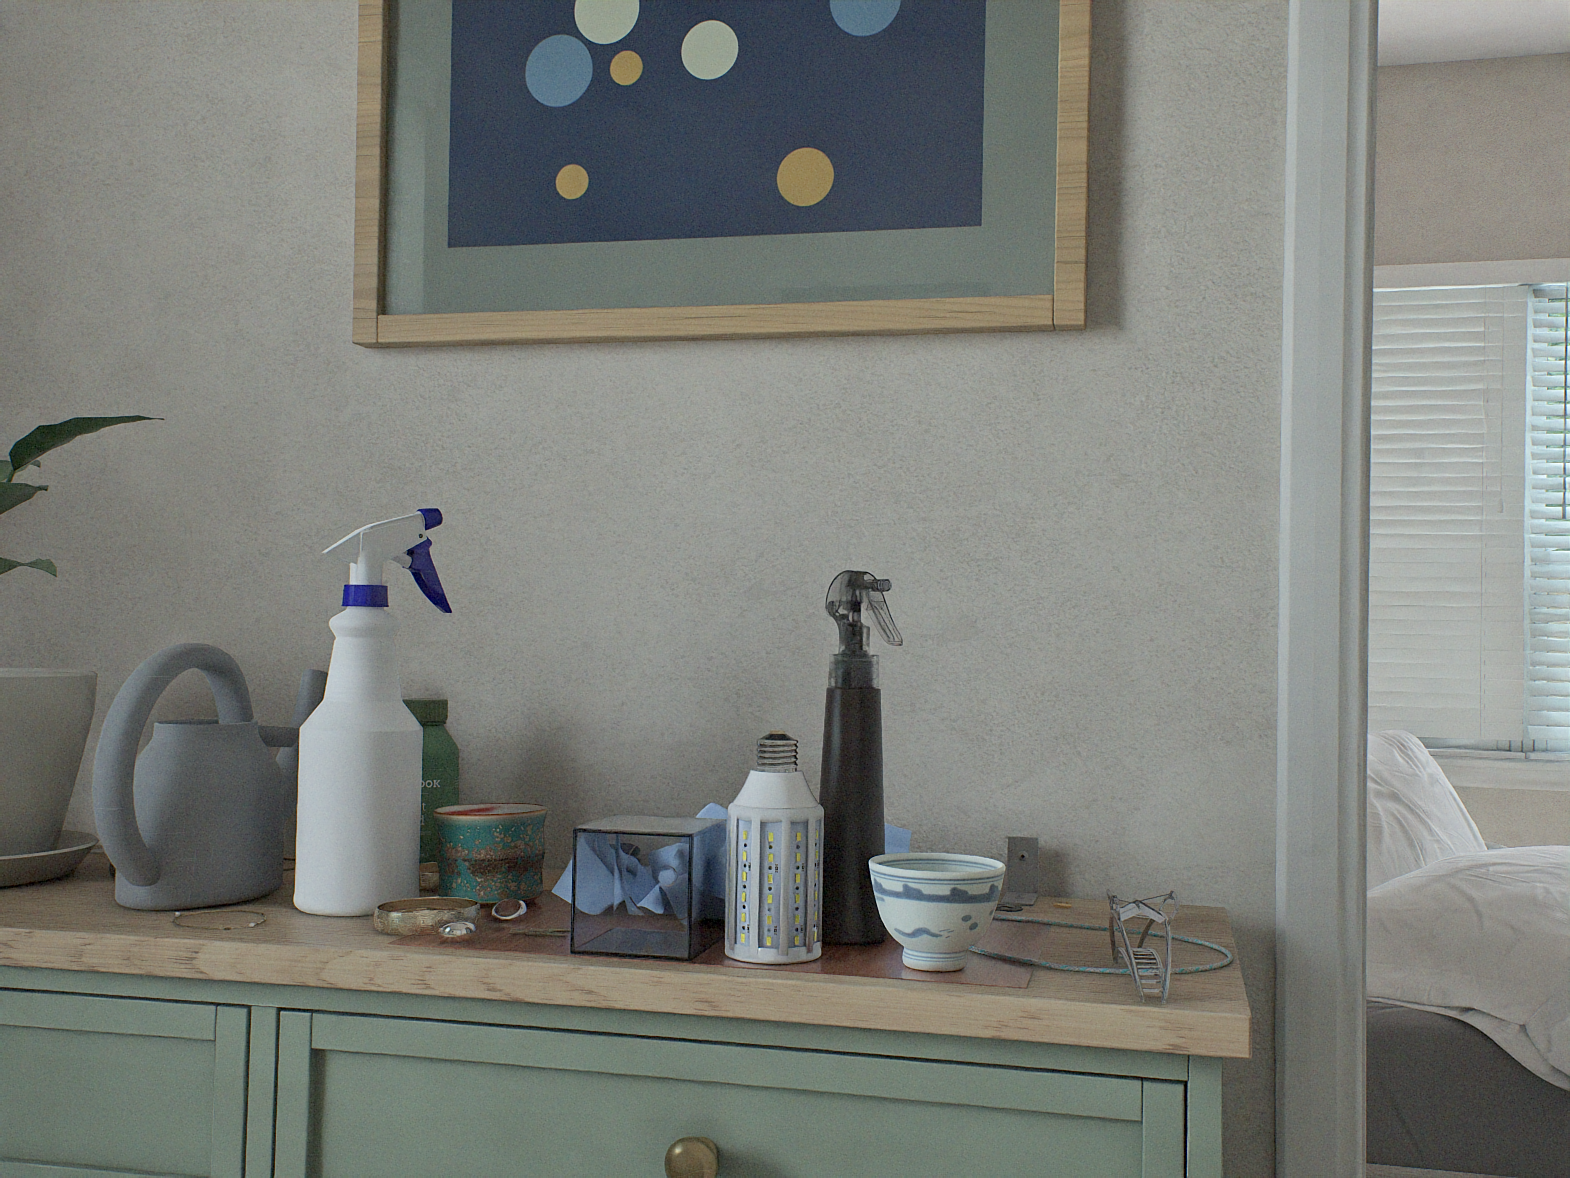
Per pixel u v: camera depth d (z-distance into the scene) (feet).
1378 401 15.712
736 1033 3.025
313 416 4.554
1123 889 3.989
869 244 4.139
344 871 3.508
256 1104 3.258
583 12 4.342
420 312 4.434
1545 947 7.623
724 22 4.247
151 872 3.513
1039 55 4.049
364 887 3.516
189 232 4.663
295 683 4.545
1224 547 3.954
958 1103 2.925
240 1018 3.270
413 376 4.484
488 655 4.408
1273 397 3.936
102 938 3.290
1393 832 9.346
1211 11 3.997
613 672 4.321
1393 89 15.617
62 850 3.911
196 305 4.652
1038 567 4.060
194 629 4.625
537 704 4.370
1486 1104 7.429
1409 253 15.539
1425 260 15.503
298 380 4.568
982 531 4.096
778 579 4.220
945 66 4.104
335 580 4.524
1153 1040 2.794
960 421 4.117
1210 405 3.971
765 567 4.229
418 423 4.477
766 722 4.217
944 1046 2.931
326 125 4.568
